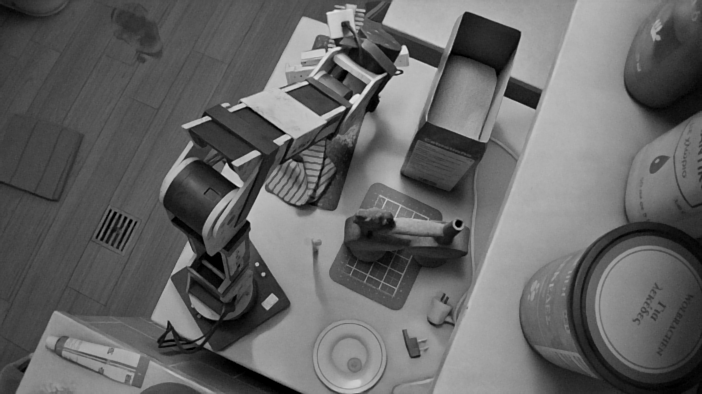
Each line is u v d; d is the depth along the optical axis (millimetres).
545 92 488
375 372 825
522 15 982
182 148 1811
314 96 627
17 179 1765
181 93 1855
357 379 824
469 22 752
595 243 325
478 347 435
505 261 450
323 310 862
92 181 1784
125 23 1917
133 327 964
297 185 899
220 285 711
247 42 1899
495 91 824
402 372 841
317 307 863
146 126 1828
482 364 432
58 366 767
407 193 905
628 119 480
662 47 420
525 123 934
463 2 987
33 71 1876
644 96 467
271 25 1915
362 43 667
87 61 1884
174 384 690
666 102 460
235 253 591
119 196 1773
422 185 908
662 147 413
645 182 424
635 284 320
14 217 1755
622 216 459
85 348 753
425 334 854
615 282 320
